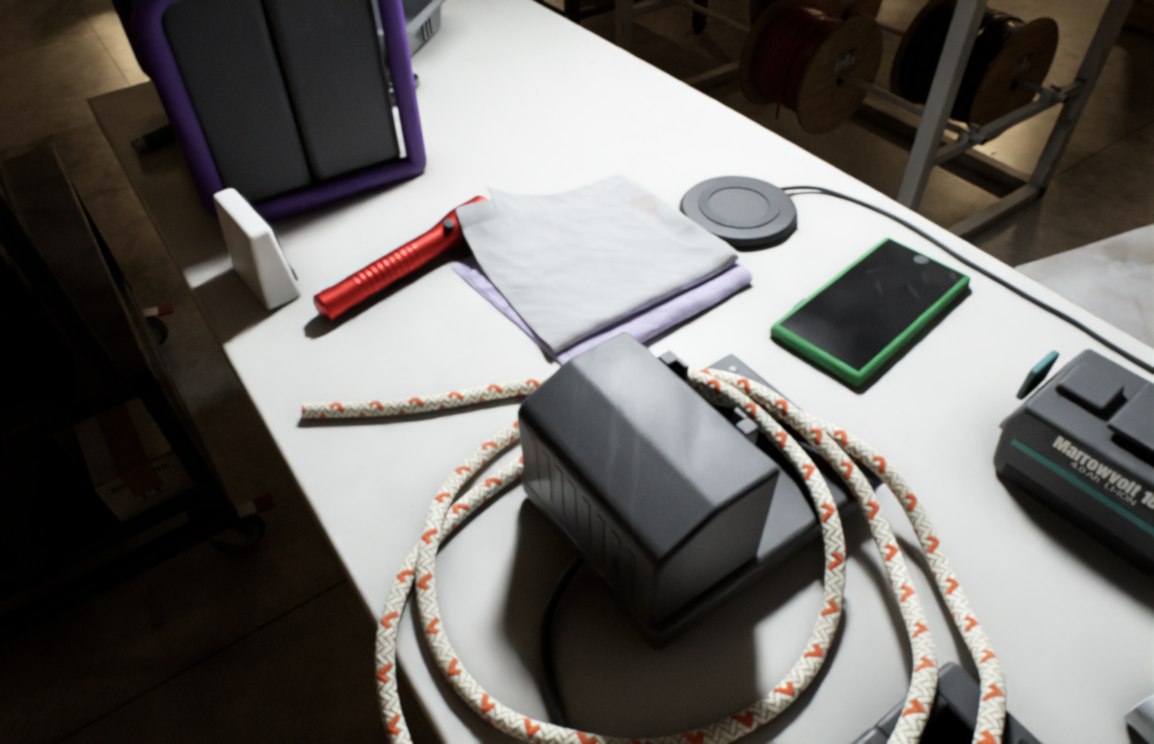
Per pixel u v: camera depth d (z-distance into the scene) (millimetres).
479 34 942
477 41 928
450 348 567
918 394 521
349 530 464
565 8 2662
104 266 1282
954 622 410
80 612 1423
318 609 1413
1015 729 340
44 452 1416
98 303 1216
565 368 412
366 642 1367
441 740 382
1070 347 546
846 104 2078
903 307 564
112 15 3406
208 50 578
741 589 416
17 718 1292
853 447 451
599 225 649
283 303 606
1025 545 440
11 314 1186
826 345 540
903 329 548
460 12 991
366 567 446
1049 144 2094
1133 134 2432
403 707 1286
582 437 389
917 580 428
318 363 562
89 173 2488
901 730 324
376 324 588
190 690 1317
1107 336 552
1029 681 387
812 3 2075
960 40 1503
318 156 676
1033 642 401
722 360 516
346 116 666
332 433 516
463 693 385
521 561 445
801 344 544
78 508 1327
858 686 389
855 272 592
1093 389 434
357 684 1315
